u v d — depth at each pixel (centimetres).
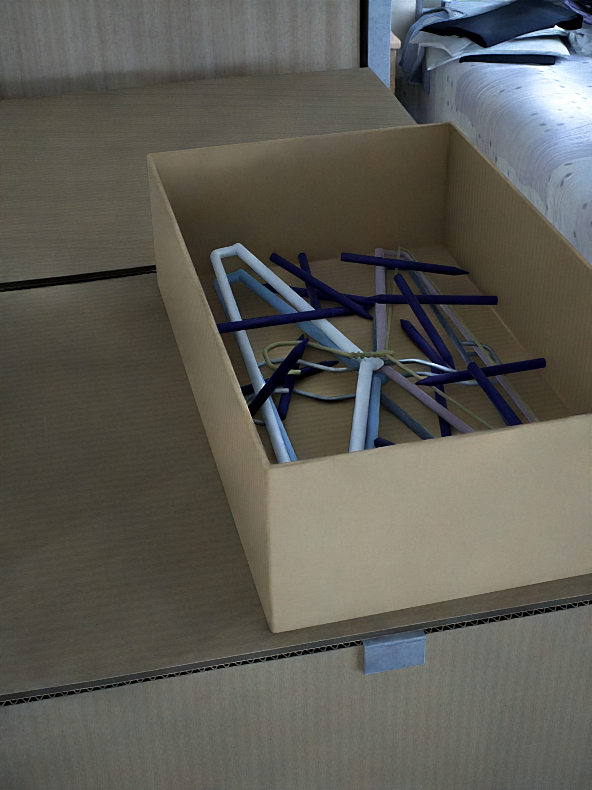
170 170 108.8
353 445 86.6
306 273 109.8
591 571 80.7
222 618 77.9
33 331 108.0
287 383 97.1
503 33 360.5
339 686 78.7
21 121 150.5
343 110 151.7
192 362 96.5
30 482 89.9
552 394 97.9
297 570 74.2
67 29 162.9
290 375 98.0
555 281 95.2
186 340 98.3
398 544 75.1
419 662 78.4
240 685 76.7
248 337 105.9
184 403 98.2
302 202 113.7
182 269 93.9
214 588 80.2
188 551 83.4
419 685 80.2
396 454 71.2
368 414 92.4
